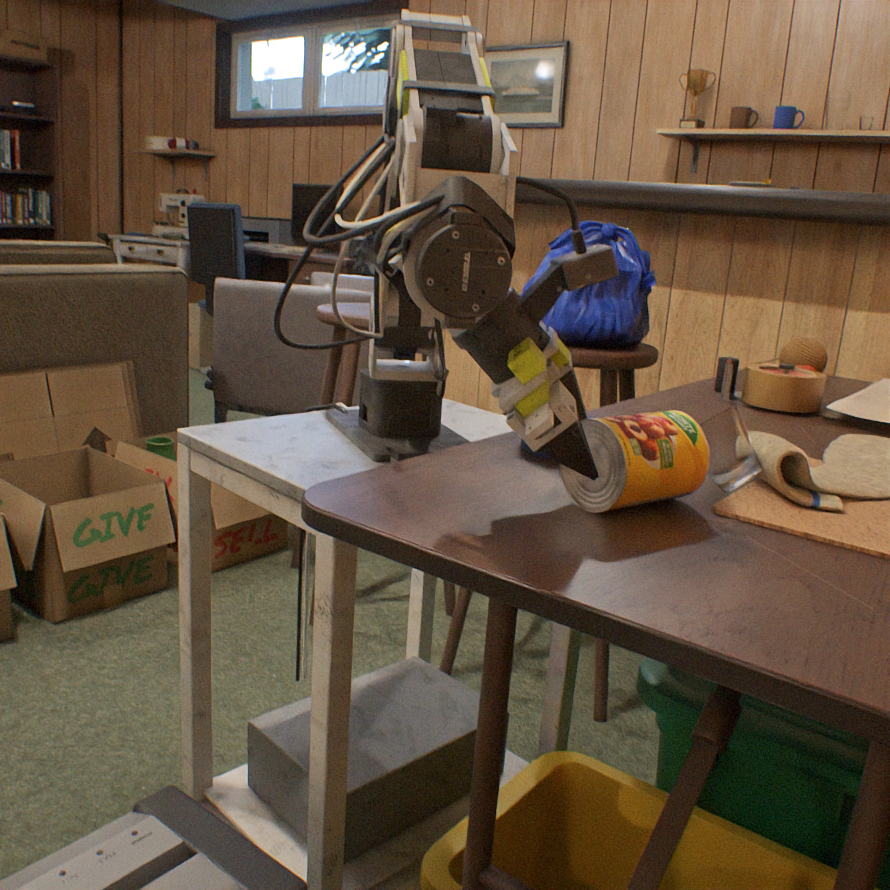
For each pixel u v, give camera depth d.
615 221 2.112
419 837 1.046
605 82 3.794
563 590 0.538
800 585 0.570
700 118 3.560
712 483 0.797
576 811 1.095
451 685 1.212
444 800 1.099
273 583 2.253
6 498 1.978
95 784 1.418
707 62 3.502
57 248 2.597
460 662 1.917
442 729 1.104
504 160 0.603
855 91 3.177
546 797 1.071
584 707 1.768
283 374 2.832
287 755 1.029
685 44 3.546
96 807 1.363
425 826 1.067
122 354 2.630
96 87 5.888
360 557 2.467
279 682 1.780
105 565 2.012
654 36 3.622
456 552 0.587
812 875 0.915
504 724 0.718
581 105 3.885
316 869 0.891
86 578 1.980
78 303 2.483
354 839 0.993
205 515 1.011
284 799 1.049
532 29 3.975
